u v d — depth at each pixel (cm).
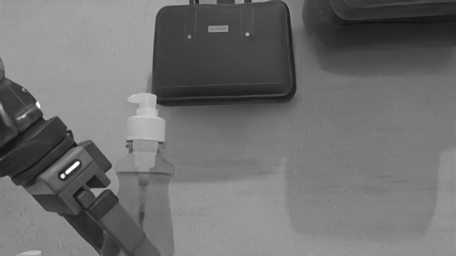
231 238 61.9
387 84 59.1
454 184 57.7
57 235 65.7
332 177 60.0
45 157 31.0
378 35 50.2
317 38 52.8
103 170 34.6
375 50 59.4
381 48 53.2
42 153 30.9
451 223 57.7
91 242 37.9
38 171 30.9
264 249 61.2
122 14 64.7
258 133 61.5
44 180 29.6
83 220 37.7
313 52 60.6
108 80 64.9
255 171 61.5
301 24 60.9
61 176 30.1
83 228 37.6
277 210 61.0
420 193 58.3
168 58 55.7
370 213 59.2
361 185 59.4
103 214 30.9
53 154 31.3
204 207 62.5
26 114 31.0
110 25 64.9
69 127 65.7
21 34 67.0
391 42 50.8
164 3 63.8
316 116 60.4
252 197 61.5
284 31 54.4
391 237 58.7
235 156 62.0
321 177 60.2
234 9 55.0
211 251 62.3
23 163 30.3
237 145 61.9
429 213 58.1
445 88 58.0
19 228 66.6
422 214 58.2
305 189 60.5
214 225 62.3
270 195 61.2
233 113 62.1
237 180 61.9
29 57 66.8
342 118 59.9
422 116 58.4
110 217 31.3
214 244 62.2
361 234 59.3
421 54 58.5
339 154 59.9
